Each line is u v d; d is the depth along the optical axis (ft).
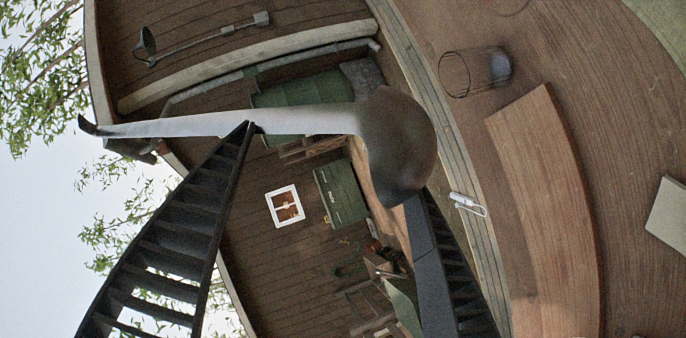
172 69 5.786
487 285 5.747
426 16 1.454
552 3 0.657
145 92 5.518
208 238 0.231
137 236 0.191
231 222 15.482
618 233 0.633
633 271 0.538
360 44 7.083
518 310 1.386
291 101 6.999
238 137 0.367
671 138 0.341
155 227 0.214
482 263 5.771
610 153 0.637
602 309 0.677
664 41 0.257
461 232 6.406
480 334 0.319
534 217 1.081
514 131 1.078
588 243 0.759
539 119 0.909
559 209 0.910
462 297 0.320
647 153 0.463
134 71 5.601
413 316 8.404
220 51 6.059
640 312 0.451
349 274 15.788
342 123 0.337
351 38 7.097
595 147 0.705
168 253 0.200
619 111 0.554
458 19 1.211
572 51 0.673
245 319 13.593
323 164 16.960
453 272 0.386
